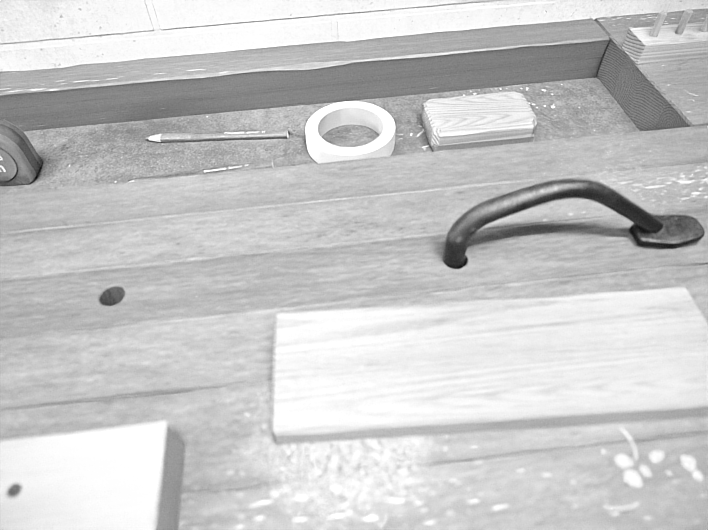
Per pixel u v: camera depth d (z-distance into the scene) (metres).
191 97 0.652
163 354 0.382
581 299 0.374
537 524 0.300
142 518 0.273
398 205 0.472
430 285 0.413
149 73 0.639
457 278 0.416
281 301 0.409
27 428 0.350
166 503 0.291
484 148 0.519
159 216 0.476
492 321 0.365
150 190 0.500
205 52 0.687
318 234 0.453
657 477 0.313
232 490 0.319
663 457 0.321
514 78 0.678
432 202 0.473
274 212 0.473
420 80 0.667
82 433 0.305
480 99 0.615
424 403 0.329
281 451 0.333
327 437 0.329
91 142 0.643
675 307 0.367
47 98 0.634
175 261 0.441
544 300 0.375
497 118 0.590
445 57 0.646
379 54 0.645
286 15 0.661
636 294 0.375
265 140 0.631
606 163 0.497
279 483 0.321
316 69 0.641
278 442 0.331
